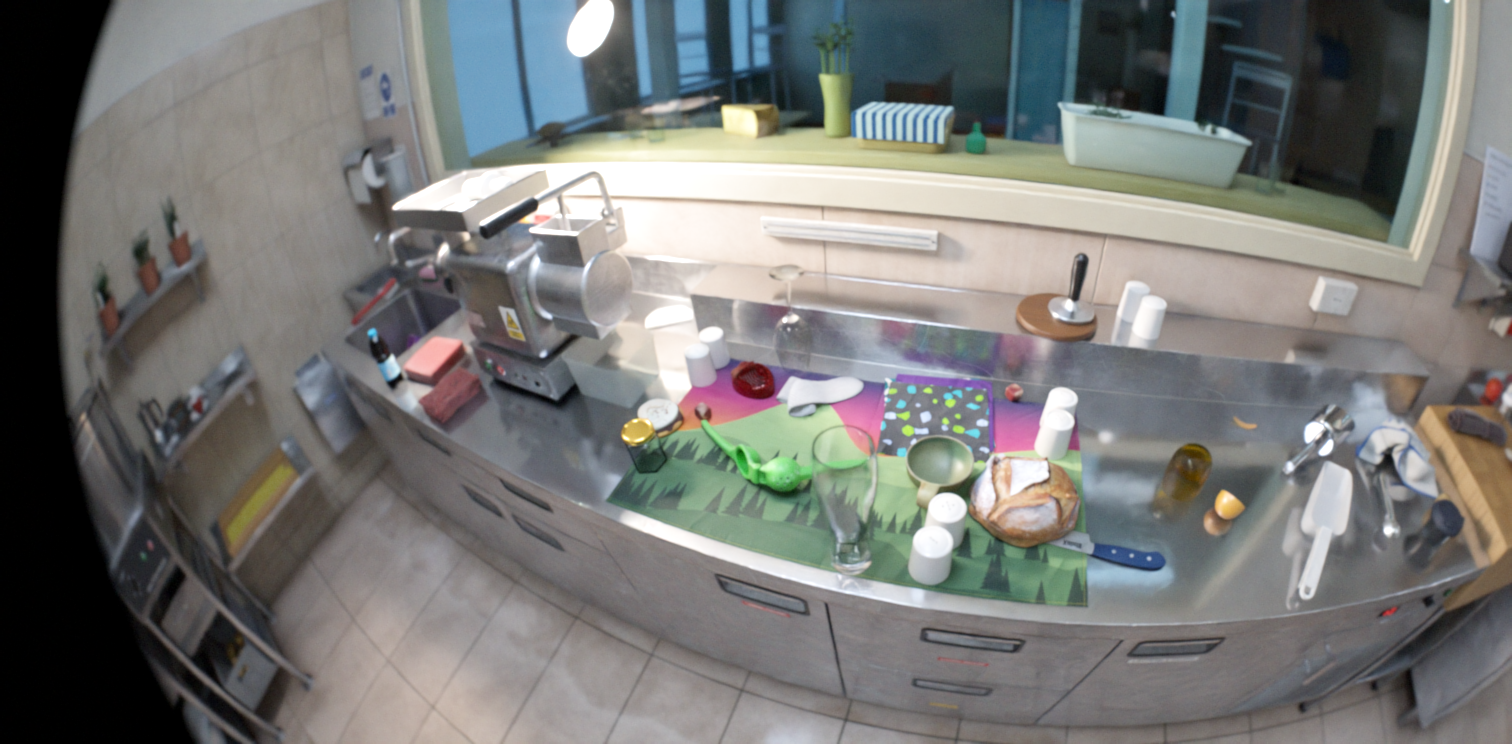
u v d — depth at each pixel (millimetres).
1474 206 658
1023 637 652
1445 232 727
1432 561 457
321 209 1251
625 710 1013
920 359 1067
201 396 586
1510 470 480
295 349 1149
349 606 945
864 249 1161
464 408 901
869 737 1026
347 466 1389
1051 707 842
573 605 1294
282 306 1078
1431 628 647
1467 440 617
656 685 1107
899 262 1157
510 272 798
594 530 812
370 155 1306
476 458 804
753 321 1122
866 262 1177
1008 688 789
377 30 1153
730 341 1168
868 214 1116
